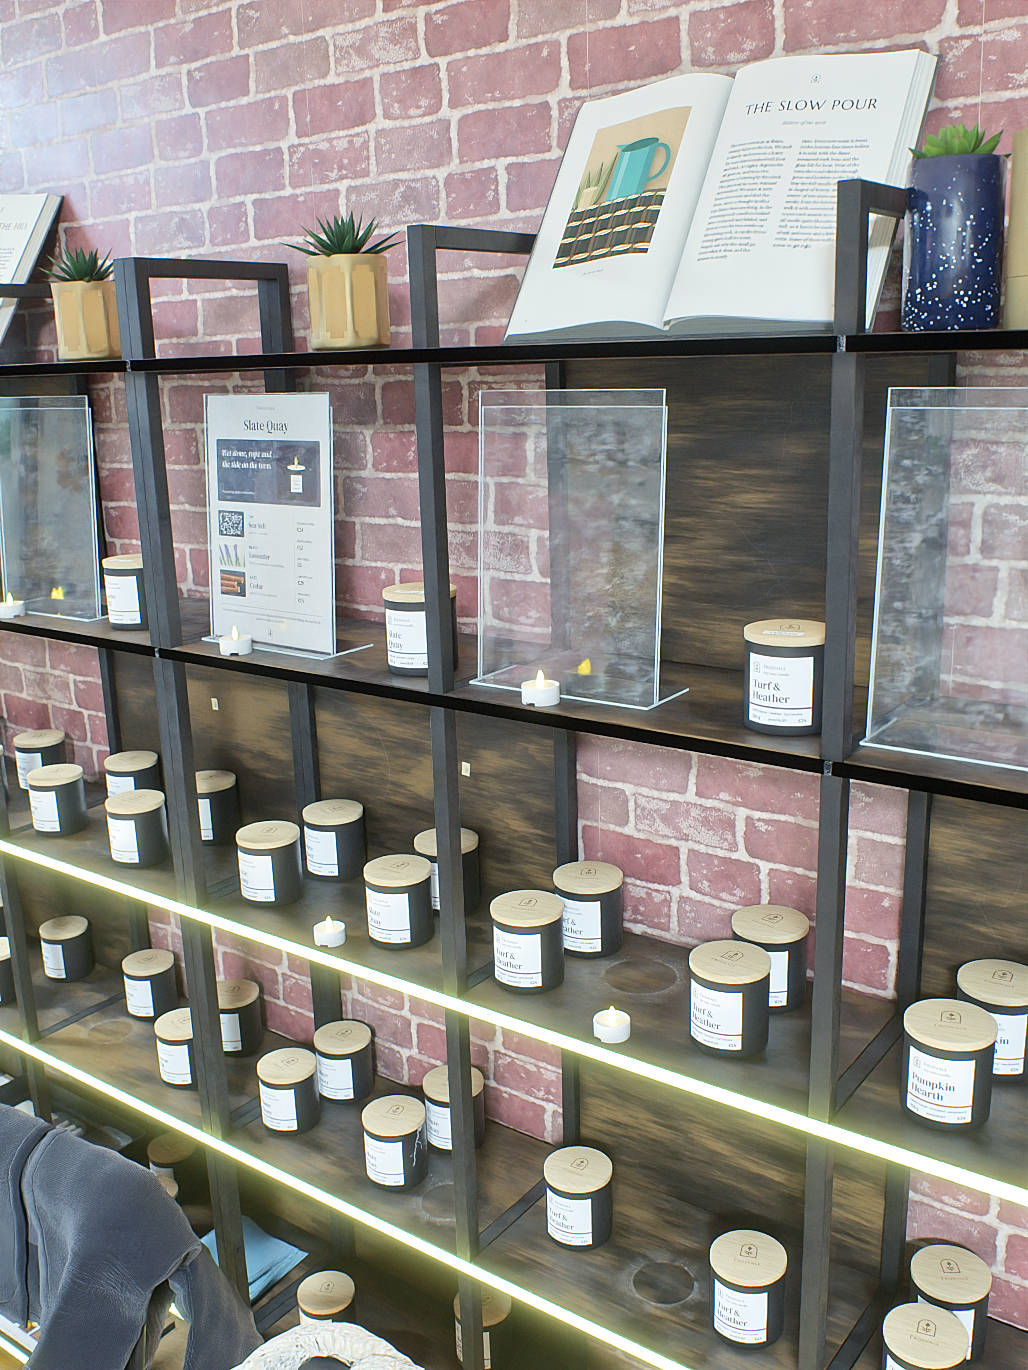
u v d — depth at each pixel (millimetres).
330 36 1558
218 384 1811
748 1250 1382
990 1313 1407
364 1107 1833
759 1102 1208
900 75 1148
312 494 1495
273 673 1476
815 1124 1173
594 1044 1319
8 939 1994
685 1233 1548
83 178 1887
